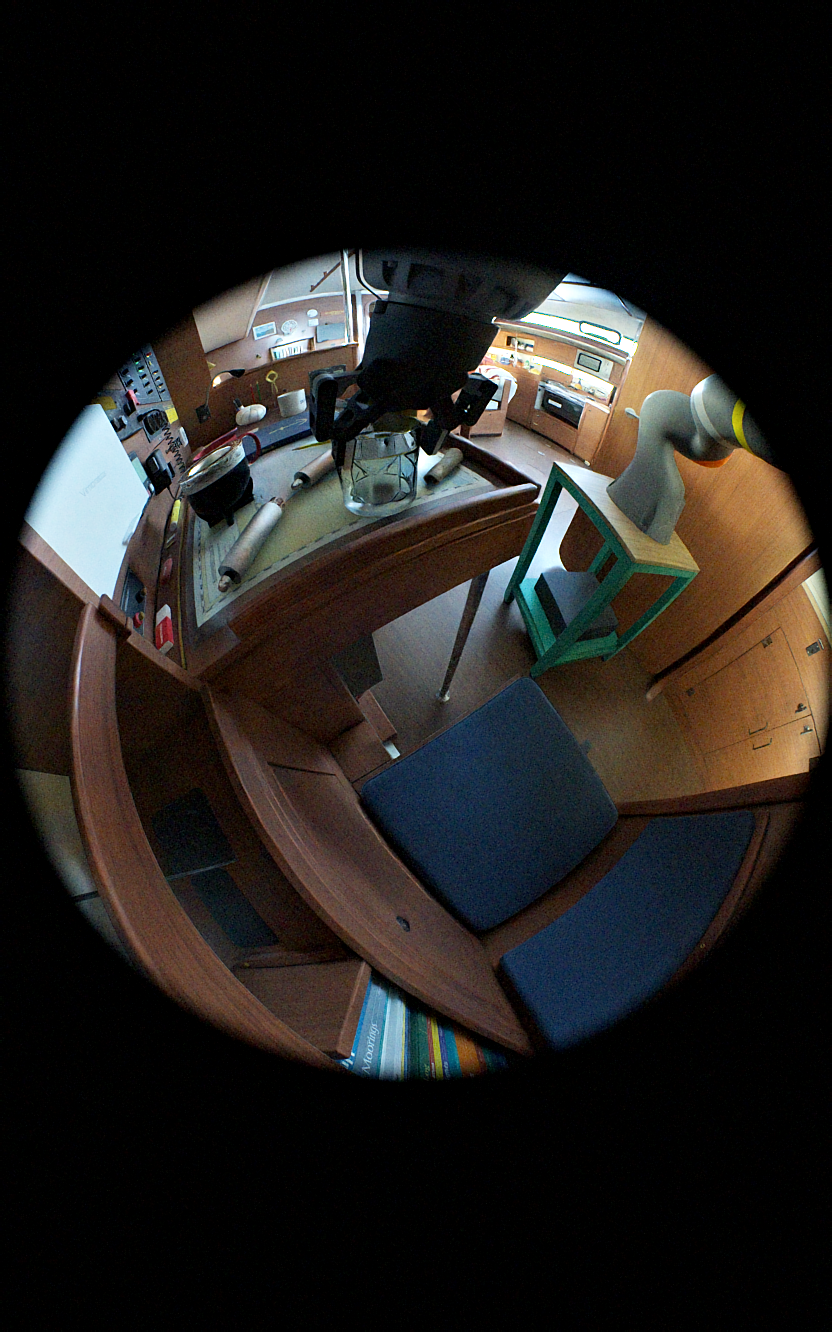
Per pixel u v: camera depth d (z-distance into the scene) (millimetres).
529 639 1145
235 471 213
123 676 111
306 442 375
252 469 346
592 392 1435
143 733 160
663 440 239
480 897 395
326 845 223
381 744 579
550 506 696
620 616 1101
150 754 186
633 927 121
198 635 217
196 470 197
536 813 458
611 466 669
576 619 710
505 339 1457
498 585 1247
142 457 173
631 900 174
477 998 107
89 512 57
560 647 824
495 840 442
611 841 419
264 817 158
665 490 339
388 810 471
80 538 53
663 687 991
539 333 1007
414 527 231
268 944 117
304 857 169
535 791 476
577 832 436
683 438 188
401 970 108
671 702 1002
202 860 148
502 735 524
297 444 375
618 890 220
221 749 169
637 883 198
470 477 307
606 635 977
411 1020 65
